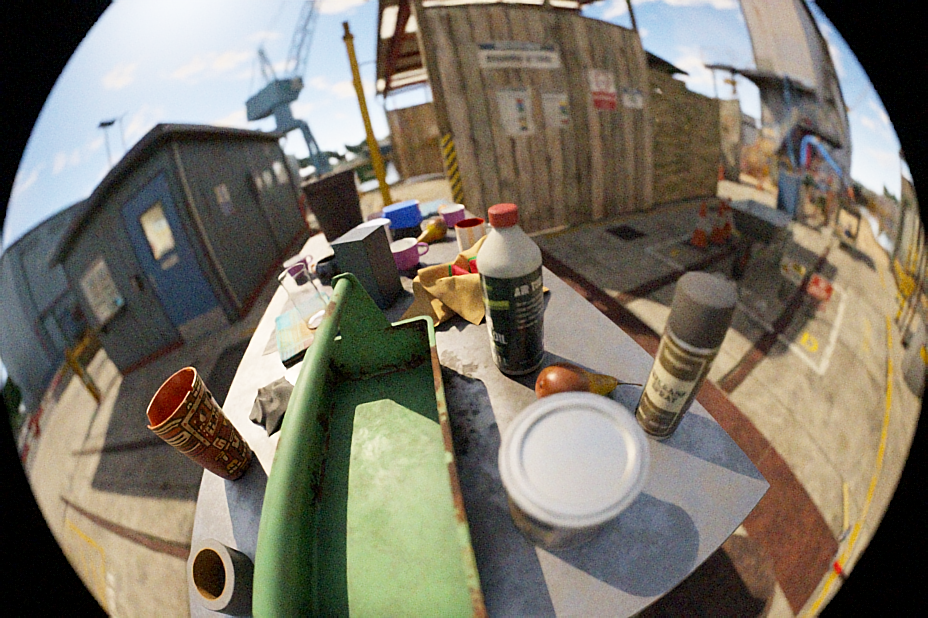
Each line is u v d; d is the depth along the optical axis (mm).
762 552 364
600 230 2936
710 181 3484
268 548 96
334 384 453
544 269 663
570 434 196
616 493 145
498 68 1992
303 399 195
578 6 2321
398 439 355
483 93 2106
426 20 1592
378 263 599
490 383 415
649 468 253
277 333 617
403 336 436
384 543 237
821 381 743
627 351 407
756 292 1560
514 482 174
